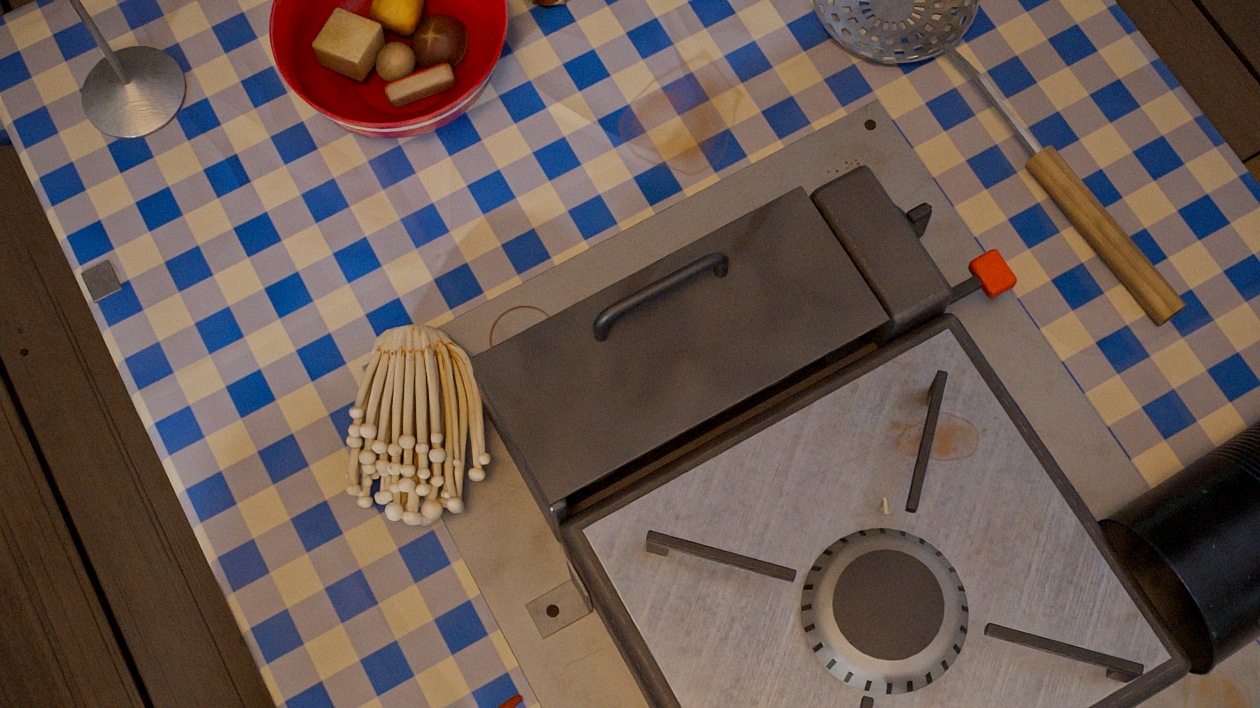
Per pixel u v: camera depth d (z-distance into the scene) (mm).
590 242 1020
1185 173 1027
